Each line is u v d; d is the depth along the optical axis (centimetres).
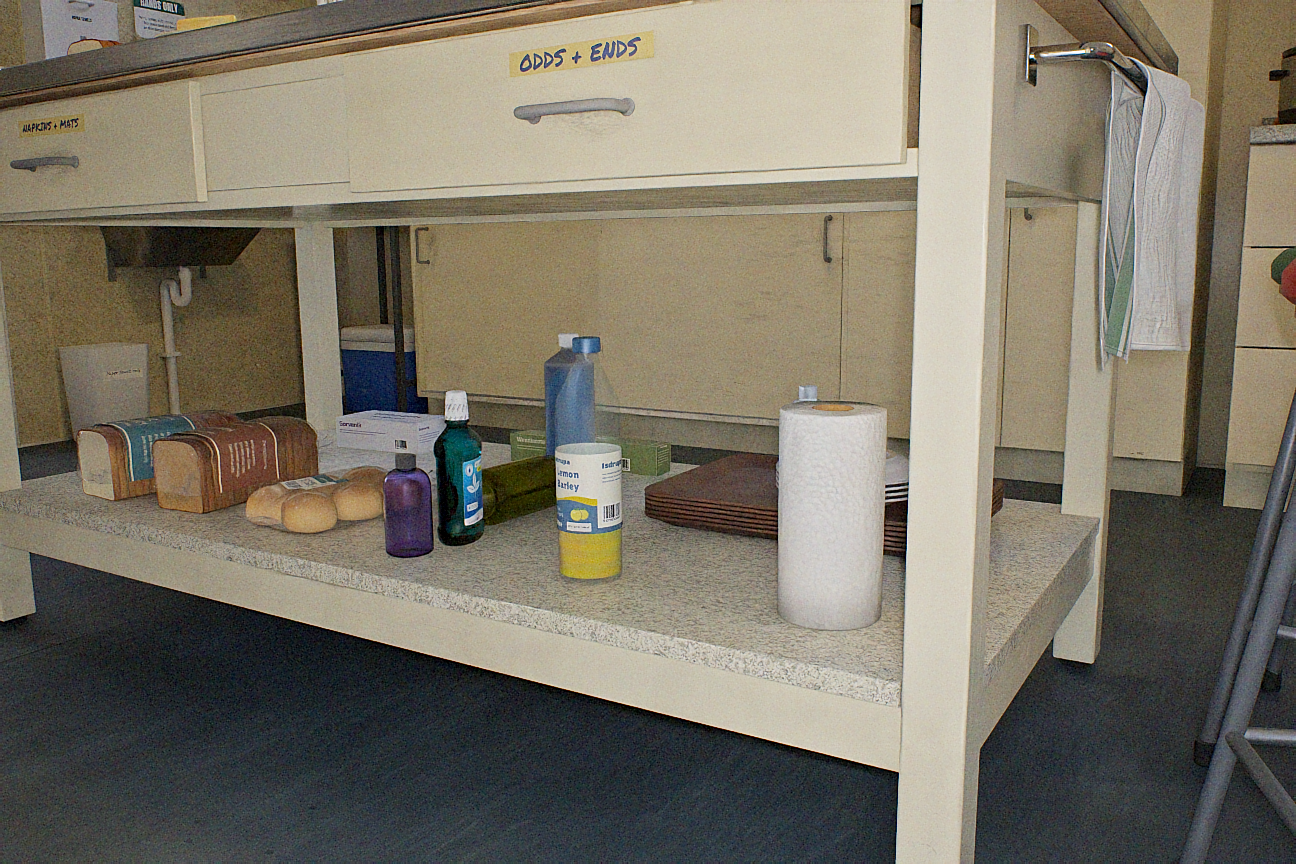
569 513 125.0
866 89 88.3
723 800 123.6
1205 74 248.2
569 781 128.5
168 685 158.1
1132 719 143.2
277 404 450.2
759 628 111.4
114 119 142.2
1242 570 208.4
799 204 175.8
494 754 135.6
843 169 92.4
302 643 175.0
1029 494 275.3
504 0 102.1
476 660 125.0
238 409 434.3
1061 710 146.4
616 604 119.5
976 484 90.3
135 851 113.7
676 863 110.9
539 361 372.0
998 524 152.1
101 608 193.1
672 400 343.3
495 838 116.0
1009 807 121.1
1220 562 213.9
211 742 139.4
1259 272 242.9
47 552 172.5
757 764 132.2
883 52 87.1
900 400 299.2
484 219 211.6
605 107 97.9
